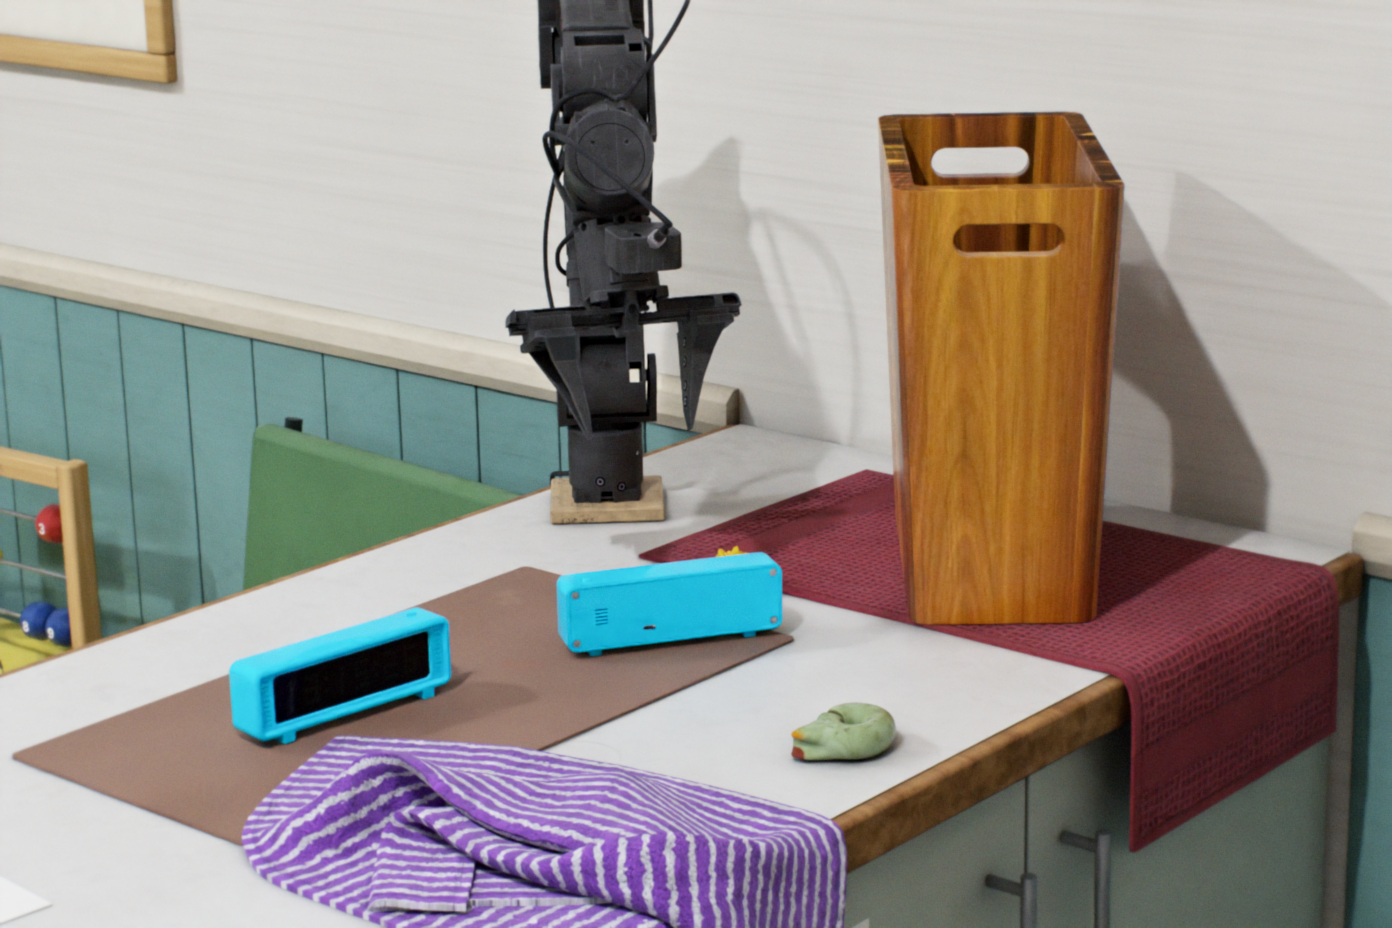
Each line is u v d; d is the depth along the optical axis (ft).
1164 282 7.632
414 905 5.385
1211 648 6.781
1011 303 6.605
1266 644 6.964
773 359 8.577
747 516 7.722
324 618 7.039
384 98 9.408
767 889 5.515
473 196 9.243
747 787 5.978
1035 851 6.506
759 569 6.764
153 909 5.475
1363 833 7.590
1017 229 7.511
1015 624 6.860
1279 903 7.472
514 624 6.941
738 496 7.928
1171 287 7.622
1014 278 6.586
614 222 6.811
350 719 6.369
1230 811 7.183
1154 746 6.624
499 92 9.063
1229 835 7.200
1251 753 6.988
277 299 9.948
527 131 9.022
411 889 5.434
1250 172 7.390
